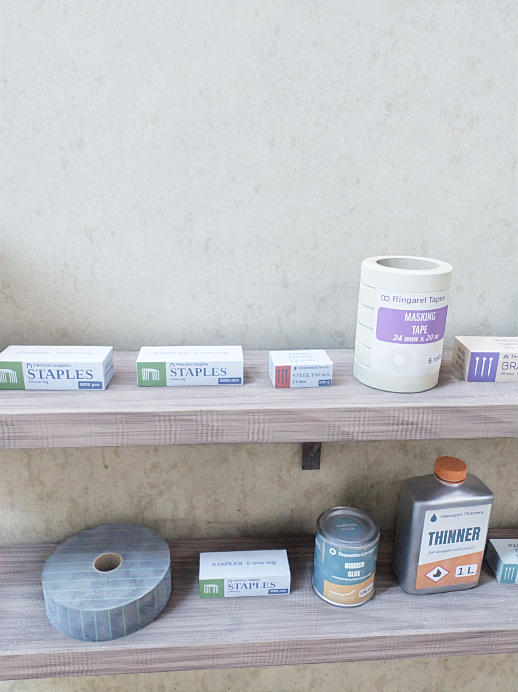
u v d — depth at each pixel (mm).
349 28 669
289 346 799
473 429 611
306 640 694
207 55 667
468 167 734
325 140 709
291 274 764
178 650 684
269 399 631
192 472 856
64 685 980
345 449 863
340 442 859
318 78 684
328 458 866
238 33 661
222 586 766
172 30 655
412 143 719
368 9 663
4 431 569
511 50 691
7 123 674
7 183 697
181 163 705
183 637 708
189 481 861
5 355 647
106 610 685
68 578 733
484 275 786
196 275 754
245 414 583
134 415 574
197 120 690
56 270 738
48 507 857
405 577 777
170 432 583
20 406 603
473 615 750
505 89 705
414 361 639
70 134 684
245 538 889
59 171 697
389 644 707
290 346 799
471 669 1044
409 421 601
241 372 662
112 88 670
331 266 765
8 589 779
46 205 709
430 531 742
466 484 751
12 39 645
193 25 655
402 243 762
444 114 710
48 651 671
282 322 786
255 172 716
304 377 660
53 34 647
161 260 744
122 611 694
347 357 763
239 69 674
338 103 696
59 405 607
